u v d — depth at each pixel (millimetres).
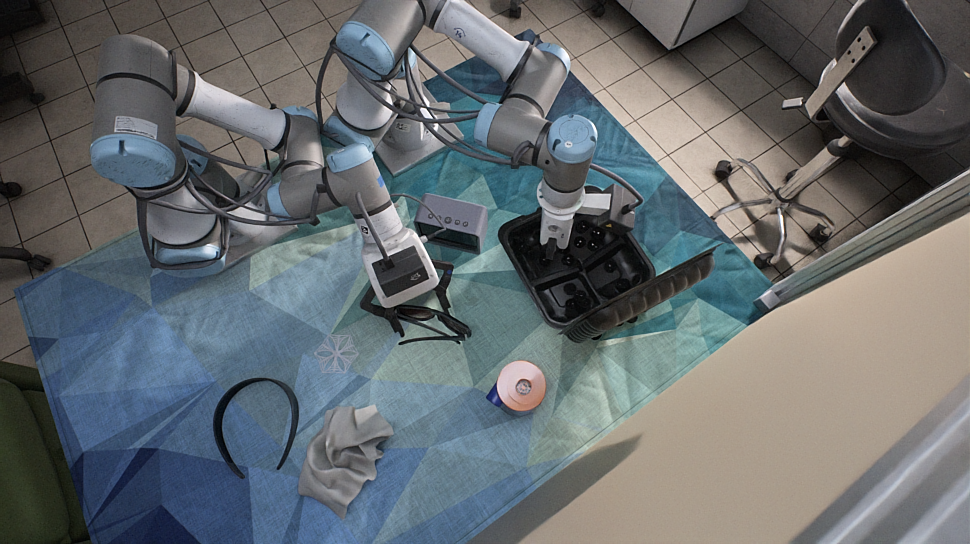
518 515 638
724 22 2160
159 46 563
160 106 533
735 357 635
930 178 1820
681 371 831
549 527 451
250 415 799
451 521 741
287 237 925
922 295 337
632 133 1923
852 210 1793
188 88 583
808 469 214
